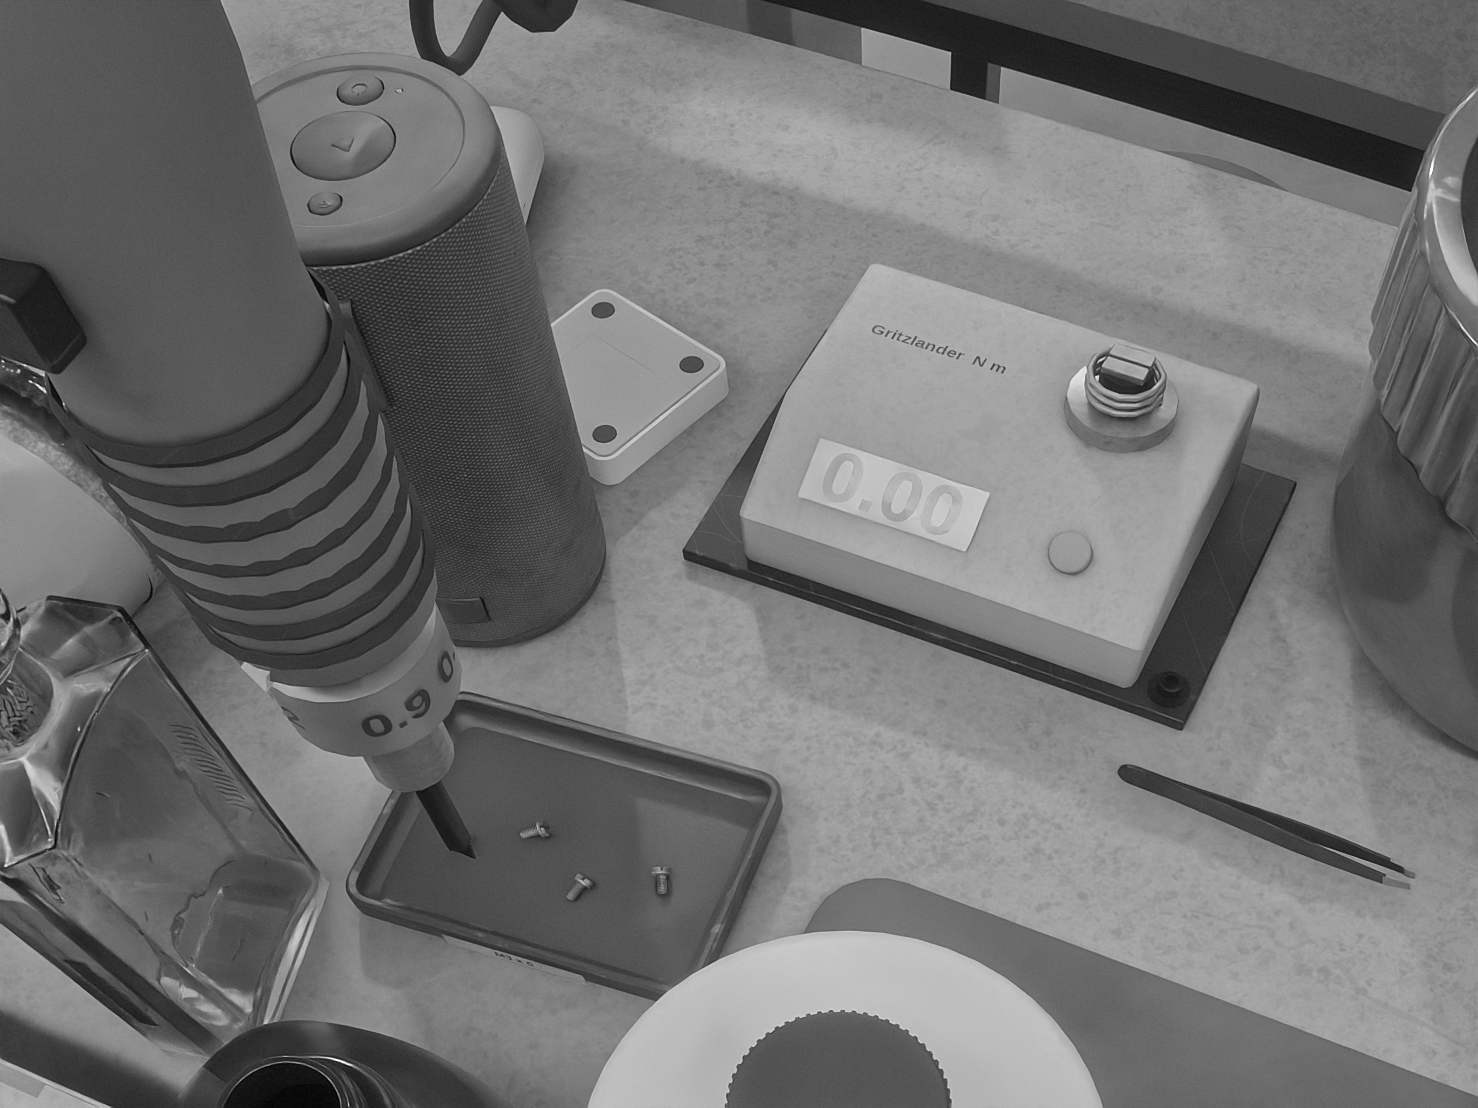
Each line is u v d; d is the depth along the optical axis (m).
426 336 0.416
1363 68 0.563
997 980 0.282
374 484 0.222
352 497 0.218
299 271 0.191
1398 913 0.531
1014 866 0.534
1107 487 0.520
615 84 0.646
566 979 0.518
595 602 0.563
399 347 0.417
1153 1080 0.510
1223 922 0.529
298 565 0.220
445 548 0.499
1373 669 0.561
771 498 0.538
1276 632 0.565
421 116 0.398
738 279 0.612
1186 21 0.573
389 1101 0.325
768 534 0.544
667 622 0.561
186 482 0.201
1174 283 0.615
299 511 0.212
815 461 0.533
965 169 0.633
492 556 0.508
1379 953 0.527
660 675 0.554
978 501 0.526
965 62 1.503
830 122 0.640
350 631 0.239
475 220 0.397
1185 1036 0.514
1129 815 0.541
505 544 0.505
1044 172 0.633
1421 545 0.463
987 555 0.529
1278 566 0.574
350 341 0.211
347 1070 0.326
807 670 0.556
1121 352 0.508
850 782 0.542
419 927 0.515
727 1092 0.269
